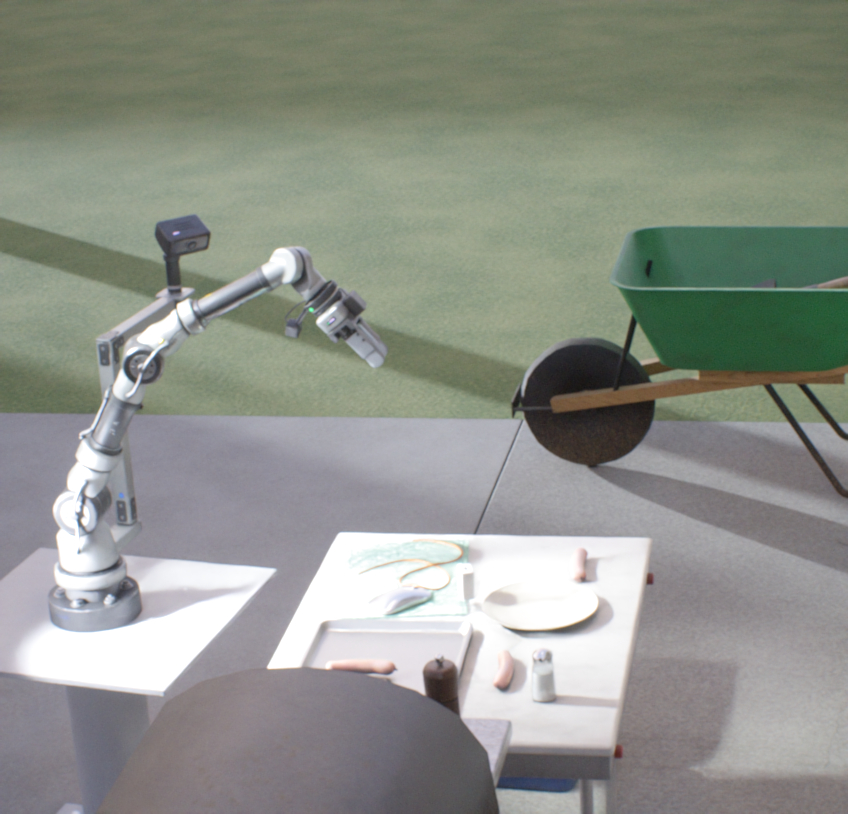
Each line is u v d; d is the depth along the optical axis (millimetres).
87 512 3772
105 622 3810
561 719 3309
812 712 4680
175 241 4046
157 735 2628
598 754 3229
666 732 4640
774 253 6127
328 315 3621
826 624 5090
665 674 4901
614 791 4092
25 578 4059
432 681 2787
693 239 6177
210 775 2448
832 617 5124
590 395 5983
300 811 2366
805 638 5027
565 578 3805
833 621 5103
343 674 2674
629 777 4466
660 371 6128
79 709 3892
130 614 3841
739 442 6265
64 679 3646
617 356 6002
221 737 2537
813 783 4389
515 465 6200
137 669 3664
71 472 3781
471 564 3888
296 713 2576
